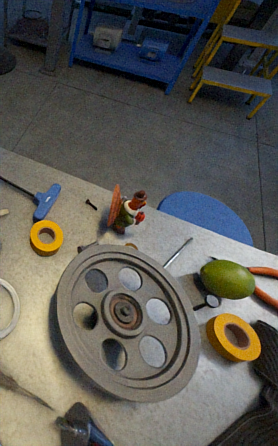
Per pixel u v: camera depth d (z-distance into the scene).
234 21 2.468
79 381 0.361
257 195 1.662
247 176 1.750
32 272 0.447
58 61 2.536
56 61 2.372
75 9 3.222
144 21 2.721
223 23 2.077
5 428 0.332
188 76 2.421
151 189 1.678
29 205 0.523
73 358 0.310
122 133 1.971
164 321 0.406
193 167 1.790
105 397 0.351
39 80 2.347
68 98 2.204
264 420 0.332
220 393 0.356
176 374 0.303
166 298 0.360
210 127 2.025
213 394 0.356
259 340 0.383
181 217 0.823
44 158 1.812
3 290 0.429
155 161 1.816
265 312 0.416
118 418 0.339
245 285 0.382
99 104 2.166
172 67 2.268
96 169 1.764
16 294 0.418
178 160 1.825
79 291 0.363
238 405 0.350
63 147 1.875
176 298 0.353
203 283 0.424
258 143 1.929
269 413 0.330
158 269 0.372
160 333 0.335
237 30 2.005
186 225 0.503
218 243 0.483
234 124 2.047
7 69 2.400
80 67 2.482
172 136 1.962
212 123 2.052
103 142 1.912
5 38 2.614
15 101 2.167
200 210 0.839
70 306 0.346
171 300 0.354
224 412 0.345
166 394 0.291
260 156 1.855
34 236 0.463
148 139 1.940
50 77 2.377
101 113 2.100
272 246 1.465
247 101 2.179
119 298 0.355
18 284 0.435
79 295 0.360
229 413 0.345
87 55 2.362
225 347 0.370
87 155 1.836
